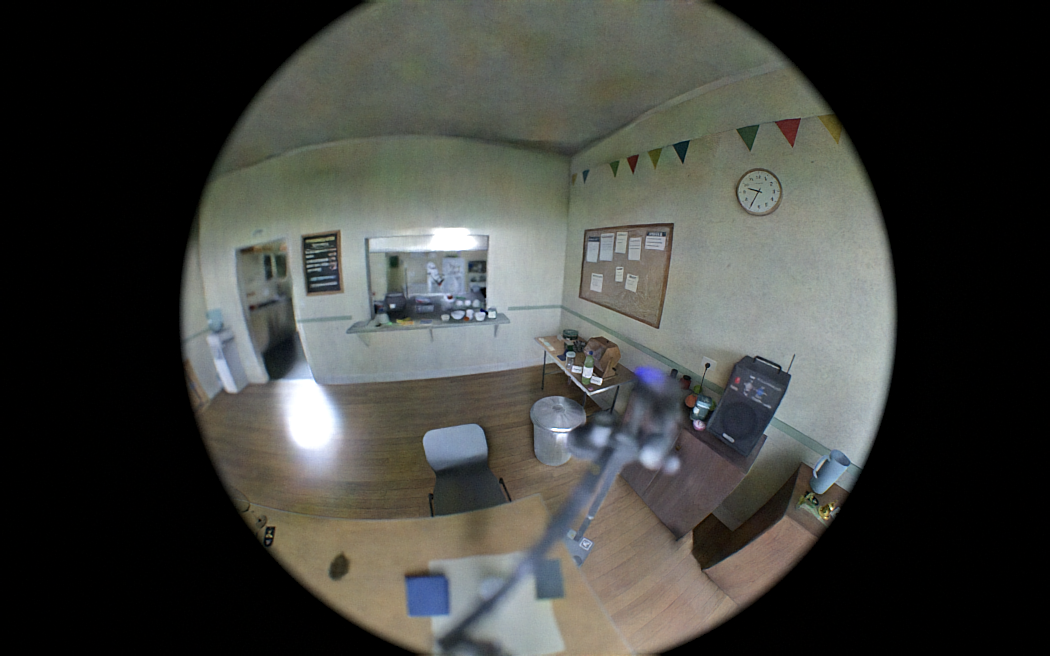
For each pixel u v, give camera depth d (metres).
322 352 1.996
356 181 1.683
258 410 1.143
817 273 0.521
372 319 2.229
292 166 1.200
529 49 0.765
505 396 2.515
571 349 2.263
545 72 0.993
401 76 0.830
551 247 2.895
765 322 0.831
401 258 7.302
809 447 0.465
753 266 0.877
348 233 1.829
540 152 2.412
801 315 0.624
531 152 2.383
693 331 1.320
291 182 1.268
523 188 2.505
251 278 1.943
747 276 0.922
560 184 2.669
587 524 0.755
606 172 1.995
